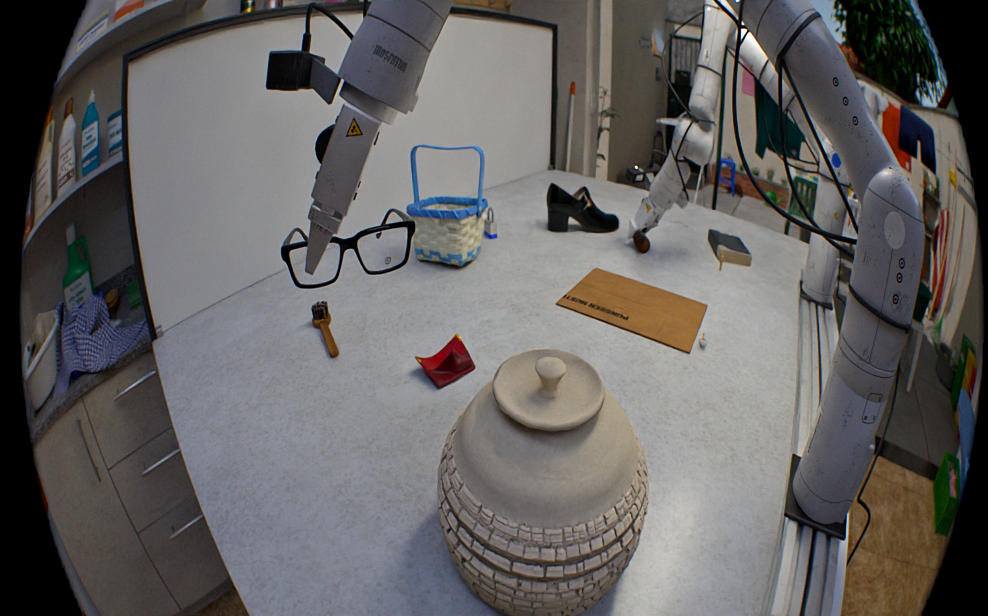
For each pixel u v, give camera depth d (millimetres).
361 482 513
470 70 1456
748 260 1105
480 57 1478
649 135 6877
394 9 309
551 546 319
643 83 6241
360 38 318
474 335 805
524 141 1815
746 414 606
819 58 293
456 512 356
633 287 968
